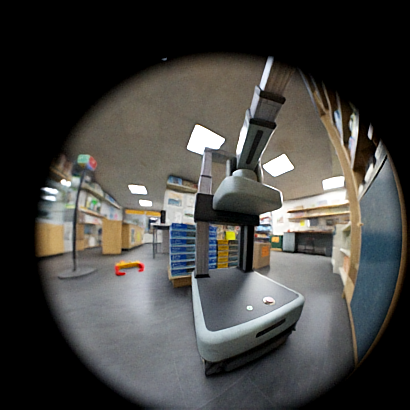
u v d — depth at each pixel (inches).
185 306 23.34
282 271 52.63
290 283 36.42
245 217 23.97
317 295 24.39
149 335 12.46
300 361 7.83
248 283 19.36
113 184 89.90
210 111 33.89
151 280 35.67
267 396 4.51
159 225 76.99
